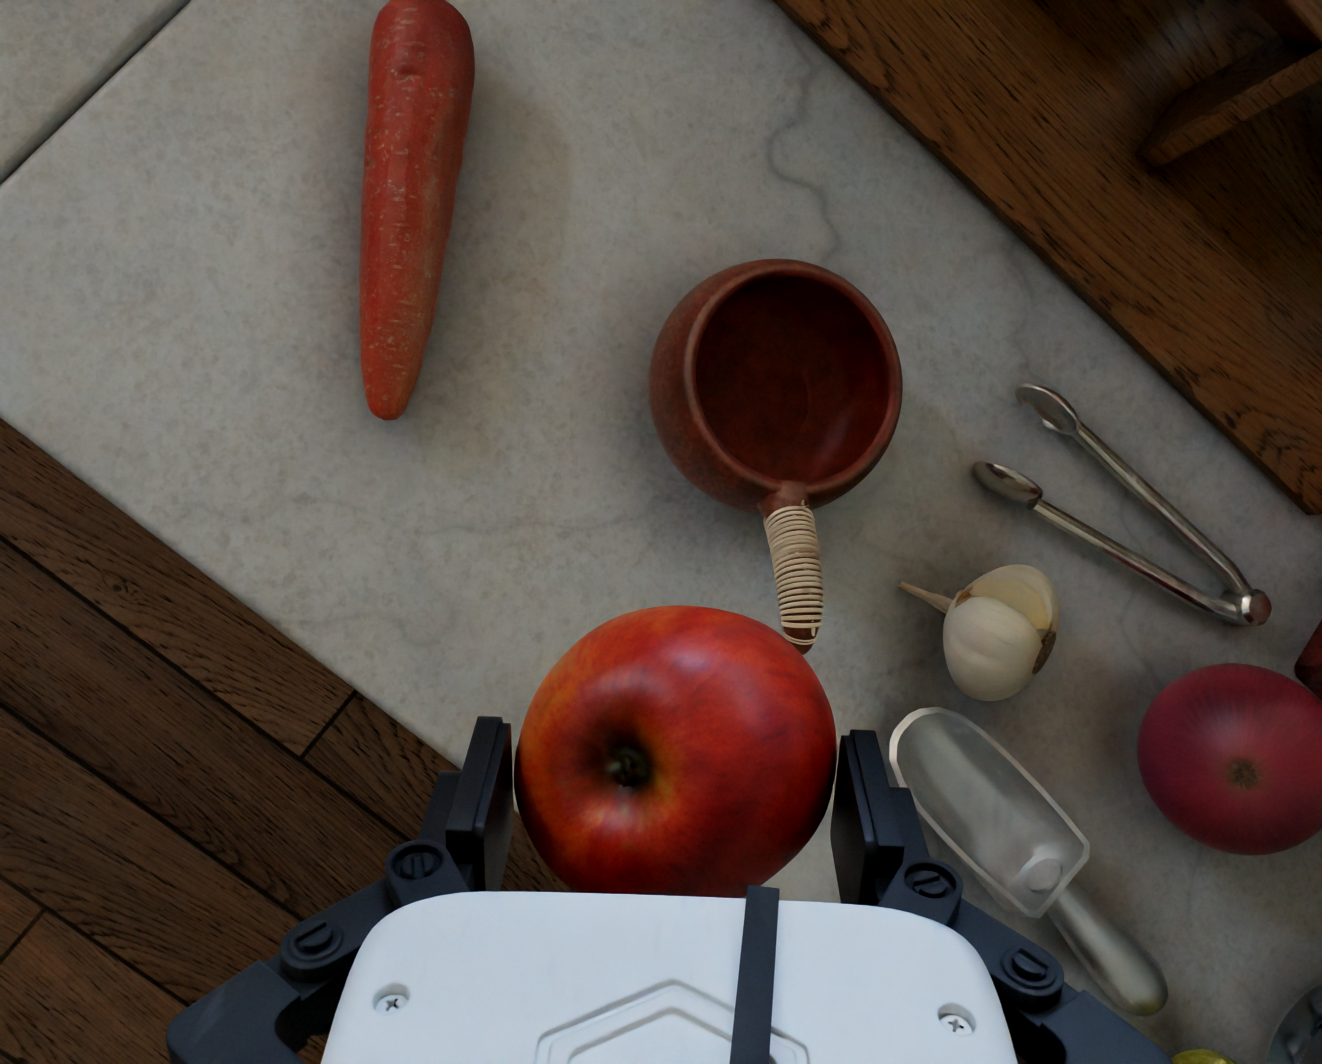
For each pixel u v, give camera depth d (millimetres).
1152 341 516
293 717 1267
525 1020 161
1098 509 517
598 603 452
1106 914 477
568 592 449
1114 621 515
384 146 407
